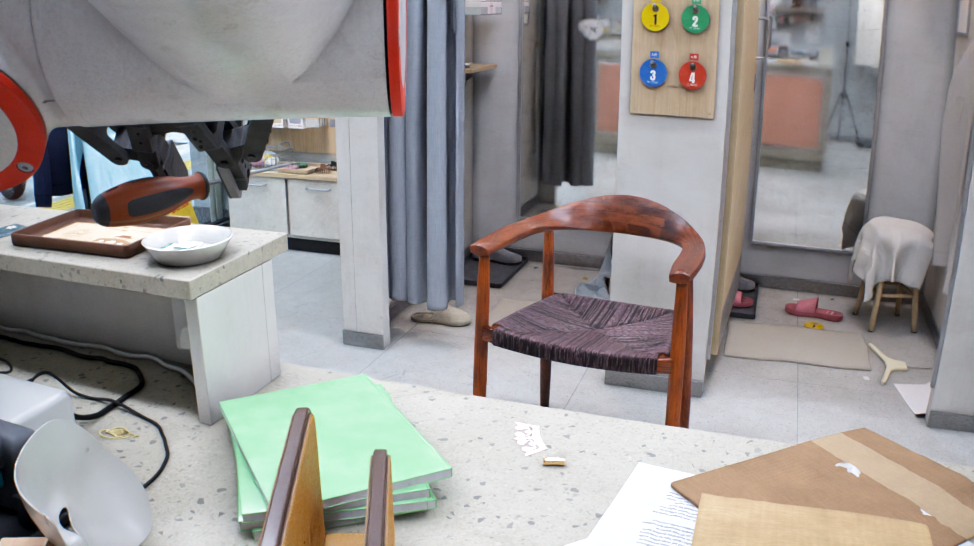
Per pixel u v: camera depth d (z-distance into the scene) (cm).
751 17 295.8
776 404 295.3
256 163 465.5
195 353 89.3
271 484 74.1
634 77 275.7
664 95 274.1
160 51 19.4
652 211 258.6
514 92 432.1
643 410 292.6
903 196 380.8
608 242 439.1
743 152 314.7
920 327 364.4
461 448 88.1
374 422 85.6
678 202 284.4
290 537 52.1
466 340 352.0
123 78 22.4
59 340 112.4
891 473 80.7
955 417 270.9
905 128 371.4
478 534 73.7
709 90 268.6
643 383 307.6
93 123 24.5
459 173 324.0
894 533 69.9
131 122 24.7
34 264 93.2
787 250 408.3
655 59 270.0
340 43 22.1
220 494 78.8
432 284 331.7
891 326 365.9
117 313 108.9
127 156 48.2
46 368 104.7
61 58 21.7
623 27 273.0
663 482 81.5
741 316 376.0
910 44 359.4
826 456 84.6
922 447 262.4
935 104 363.2
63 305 112.4
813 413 288.1
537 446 88.6
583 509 77.4
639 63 273.7
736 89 272.9
